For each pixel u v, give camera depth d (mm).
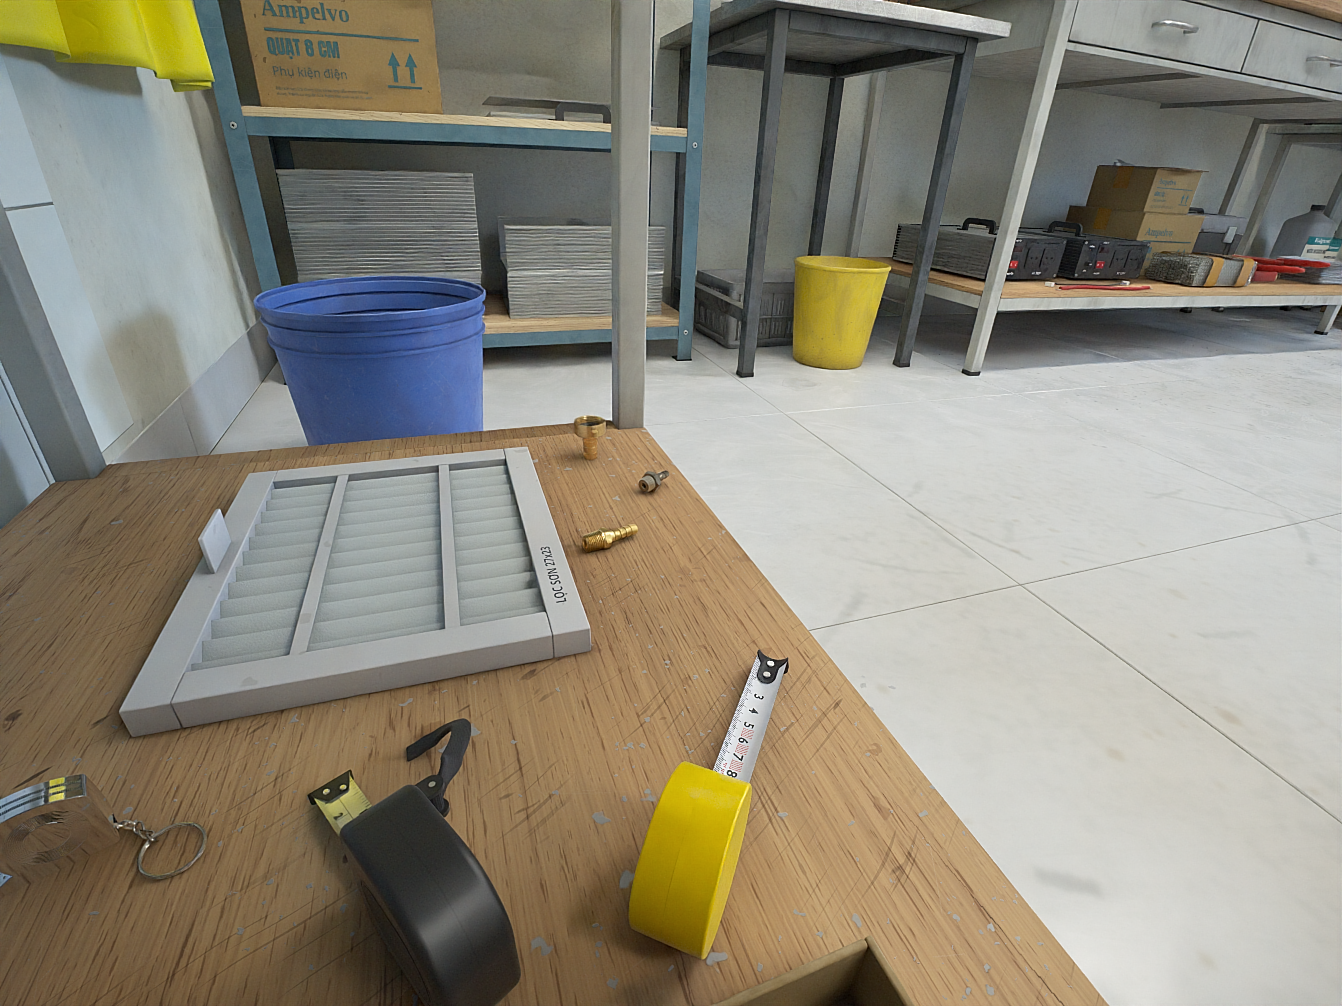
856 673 599
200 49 756
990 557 794
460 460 547
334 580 400
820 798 285
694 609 404
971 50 1254
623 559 452
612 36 524
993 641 648
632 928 213
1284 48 1383
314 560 413
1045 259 1615
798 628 391
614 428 675
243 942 221
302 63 1101
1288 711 570
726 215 1811
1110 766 511
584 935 229
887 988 189
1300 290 1816
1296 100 1687
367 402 769
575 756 300
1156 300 1617
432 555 421
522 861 253
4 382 534
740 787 224
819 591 715
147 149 870
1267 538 865
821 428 1172
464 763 294
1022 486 984
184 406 900
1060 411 1322
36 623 364
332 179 1209
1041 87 1245
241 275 1234
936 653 628
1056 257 1630
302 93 1121
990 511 905
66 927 220
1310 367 1797
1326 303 1867
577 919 234
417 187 1264
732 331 1630
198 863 245
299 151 1421
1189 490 997
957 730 541
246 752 293
